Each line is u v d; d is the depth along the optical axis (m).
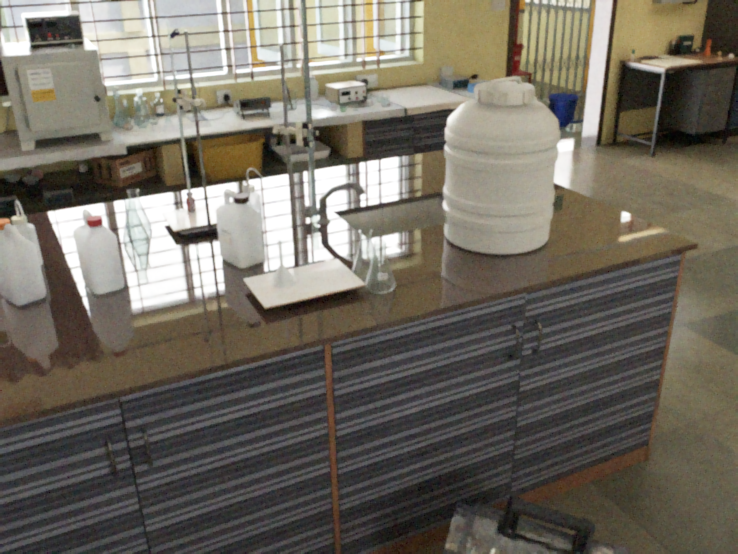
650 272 2.379
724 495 2.602
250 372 1.847
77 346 1.856
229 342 1.860
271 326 1.931
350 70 5.450
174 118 4.806
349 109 4.951
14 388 1.688
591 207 2.703
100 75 4.174
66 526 1.782
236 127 4.548
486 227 2.276
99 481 1.775
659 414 3.040
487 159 2.192
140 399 1.740
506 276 2.181
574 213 2.650
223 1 5.008
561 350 2.332
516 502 1.950
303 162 4.890
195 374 1.745
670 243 2.383
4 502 1.686
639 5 6.397
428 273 2.210
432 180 3.031
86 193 4.386
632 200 5.415
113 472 1.750
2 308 2.055
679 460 2.776
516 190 2.222
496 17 5.817
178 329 1.926
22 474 1.679
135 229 2.589
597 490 2.637
